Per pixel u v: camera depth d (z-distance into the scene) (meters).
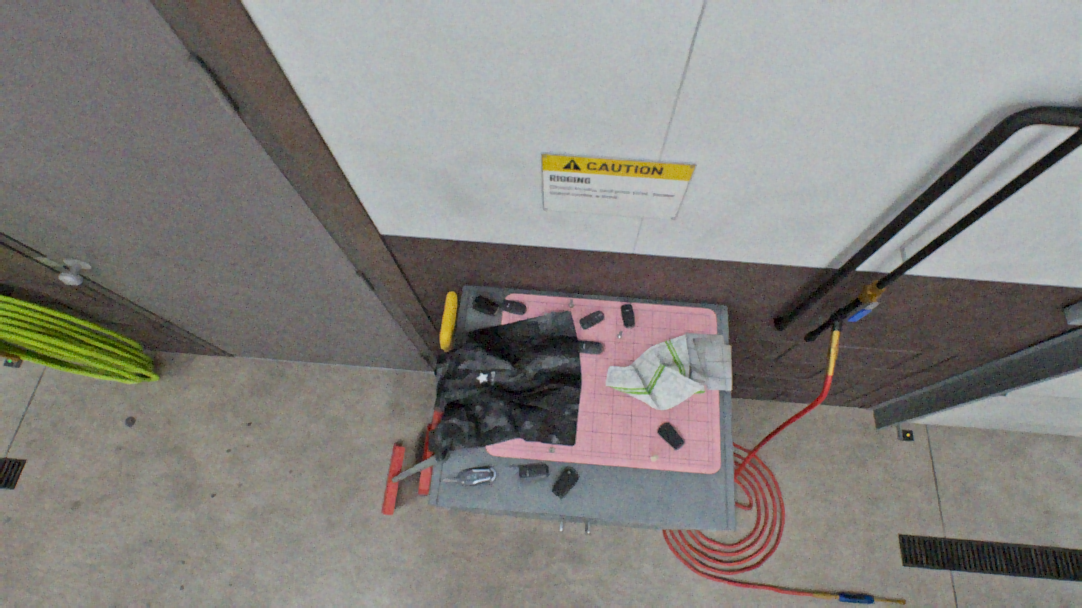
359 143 1.002
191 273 1.659
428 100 0.884
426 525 2.318
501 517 2.333
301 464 2.405
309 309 1.877
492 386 1.441
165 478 2.376
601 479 1.372
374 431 2.462
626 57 0.772
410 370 2.565
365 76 0.846
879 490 2.393
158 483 2.368
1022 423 2.335
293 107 0.915
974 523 2.346
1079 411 2.089
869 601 2.201
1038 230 1.087
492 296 1.555
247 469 2.395
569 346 1.484
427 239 1.329
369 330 2.042
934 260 1.228
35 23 0.803
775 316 1.601
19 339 1.874
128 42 0.823
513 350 1.484
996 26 0.682
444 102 0.885
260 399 2.510
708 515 1.343
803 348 1.830
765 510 2.346
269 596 2.211
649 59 0.773
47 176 1.201
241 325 2.112
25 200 1.312
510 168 1.036
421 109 0.905
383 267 1.485
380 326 1.988
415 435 2.458
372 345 2.224
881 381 2.107
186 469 2.392
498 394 1.414
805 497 2.378
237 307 1.918
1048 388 1.855
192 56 0.834
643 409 1.436
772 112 0.848
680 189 1.050
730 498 1.359
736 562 2.265
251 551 2.272
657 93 0.831
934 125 0.846
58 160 1.139
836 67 0.760
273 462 2.407
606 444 1.401
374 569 2.253
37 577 2.227
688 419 1.428
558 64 0.794
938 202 1.028
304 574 2.243
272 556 2.266
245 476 2.383
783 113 0.848
